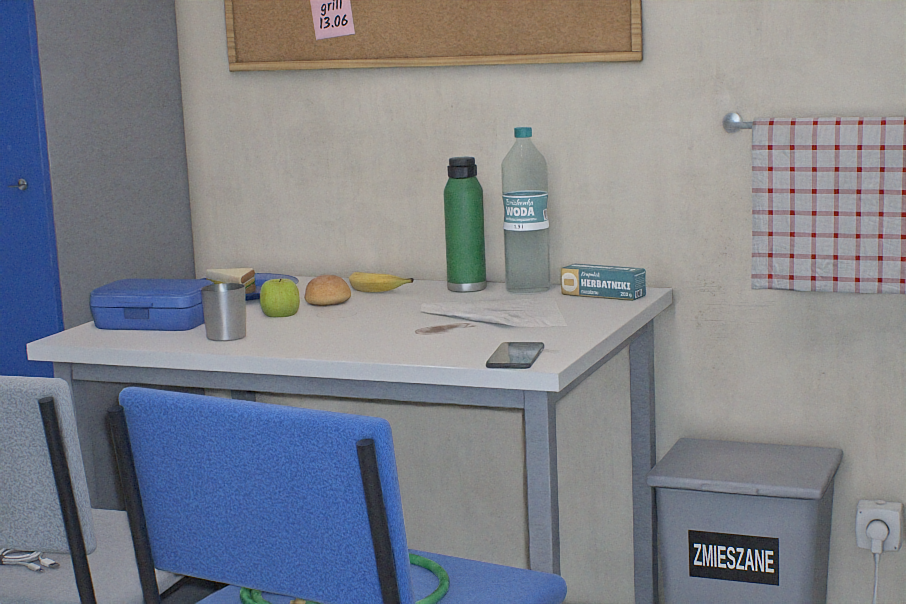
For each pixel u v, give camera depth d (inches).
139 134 125.34
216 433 77.29
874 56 108.87
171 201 130.07
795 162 109.55
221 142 130.53
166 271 129.73
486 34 119.09
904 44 107.94
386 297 119.01
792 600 108.90
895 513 112.64
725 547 109.83
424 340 103.38
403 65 122.00
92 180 119.65
